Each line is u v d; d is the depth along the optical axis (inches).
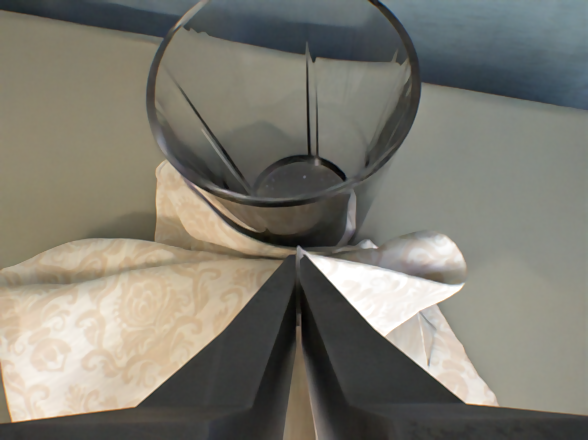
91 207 9.28
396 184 8.92
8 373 7.19
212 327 6.57
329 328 3.55
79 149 9.75
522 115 9.19
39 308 7.12
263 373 3.07
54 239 9.11
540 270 8.17
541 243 8.33
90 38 10.71
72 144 9.80
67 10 15.24
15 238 9.19
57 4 15.09
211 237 6.99
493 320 7.96
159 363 6.76
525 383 7.59
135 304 7.22
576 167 8.75
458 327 7.97
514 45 11.75
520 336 7.84
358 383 2.95
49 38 10.81
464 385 7.58
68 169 9.61
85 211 9.26
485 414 2.14
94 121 9.95
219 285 6.77
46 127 10.00
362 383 2.95
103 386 7.04
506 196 8.67
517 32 11.37
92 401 7.02
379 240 8.58
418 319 7.31
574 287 8.03
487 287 8.15
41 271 7.68
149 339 7.00
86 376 7.17
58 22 11.03
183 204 7.06
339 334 3.47
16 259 9.04
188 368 3.13
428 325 7.79
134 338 7.13
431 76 13.56
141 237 8.98
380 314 6.45
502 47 11.91
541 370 7.64
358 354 3.24
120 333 7.23
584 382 7.53
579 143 8.90
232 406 2.73
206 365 3.15
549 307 7.96
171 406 2.78
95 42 10.66
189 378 3.03
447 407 2.51
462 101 9.40
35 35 10.88
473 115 9.28
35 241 9.13
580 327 7.81
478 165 8.92
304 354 4.46
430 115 9.36
